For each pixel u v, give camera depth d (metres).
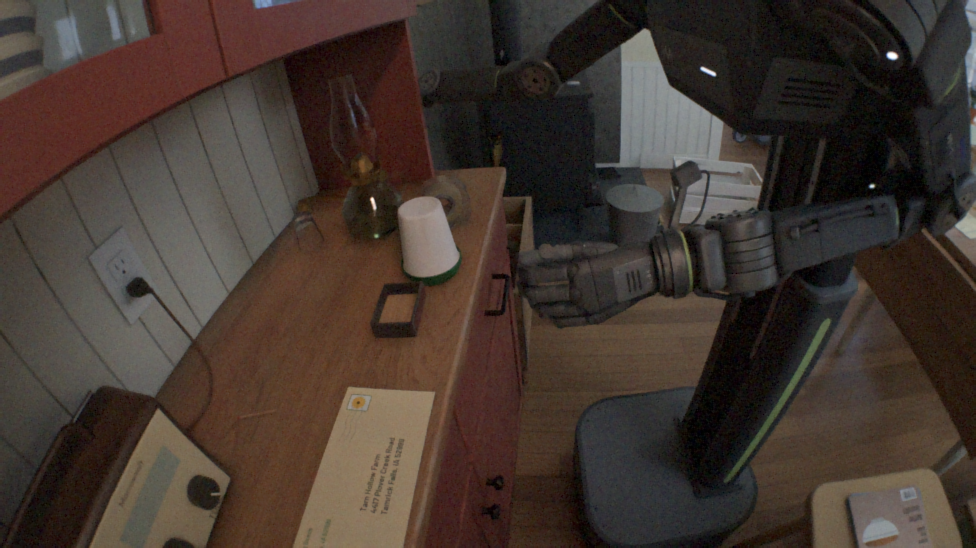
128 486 0.200
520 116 1.854
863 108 0.321
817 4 0.177
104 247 0.358
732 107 0.329
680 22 0.377
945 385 0.654
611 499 0.854
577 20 0.603
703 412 0.830
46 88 0.111
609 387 1.410
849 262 0.432
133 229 0.411
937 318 0.717
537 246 2.132
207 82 0.237
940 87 0.159
